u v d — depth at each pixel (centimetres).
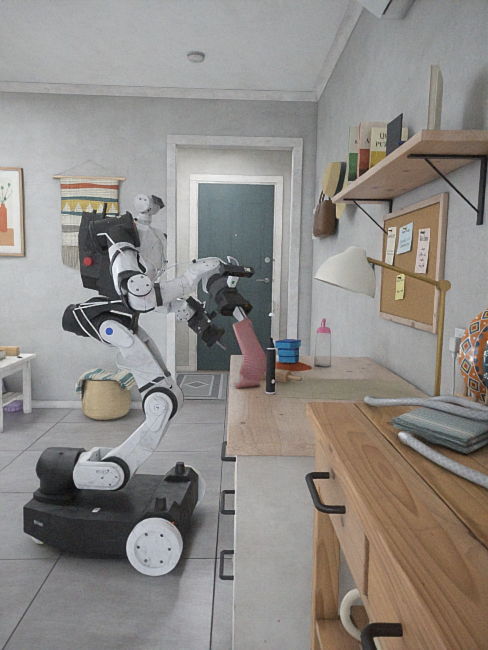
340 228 305.9
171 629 163.7
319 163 387.2
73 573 192.7
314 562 98.0
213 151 556.6
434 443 74.6
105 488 210.5
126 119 397.5
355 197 202.2
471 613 38.5
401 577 43.2
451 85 152.3
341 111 309.8
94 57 340.1
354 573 65.8
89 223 199.6
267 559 115.6
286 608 116.9
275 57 333.4
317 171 396.0
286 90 392.4
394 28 208.9
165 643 157.7
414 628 40.1
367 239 243.3
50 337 413.2
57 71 365.8
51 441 337.6
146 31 301.7
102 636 160.4
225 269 167.0
